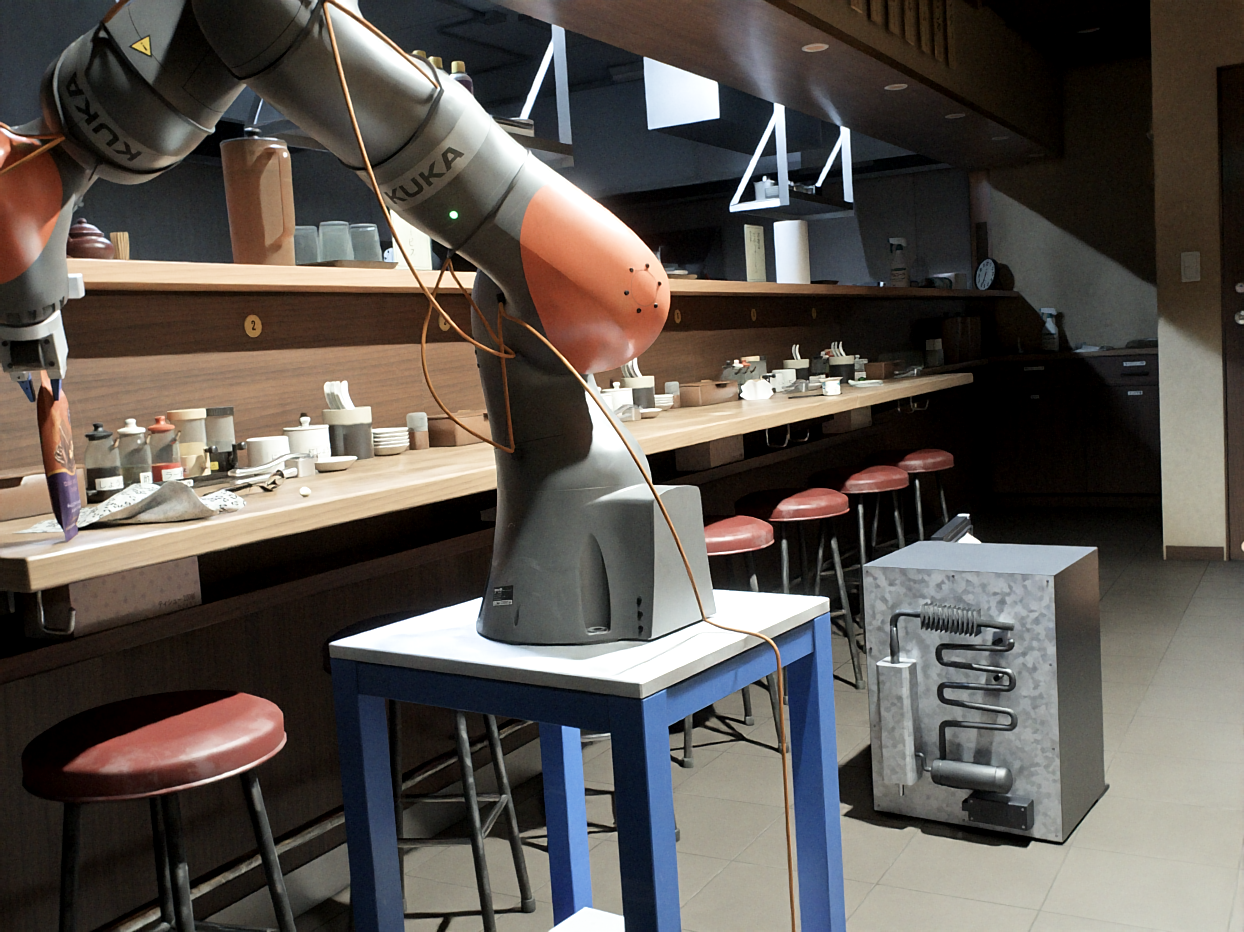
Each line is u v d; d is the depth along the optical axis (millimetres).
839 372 4434
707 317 3957
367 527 2560
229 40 1041
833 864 1434
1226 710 3223
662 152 7442
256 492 1872
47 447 1410
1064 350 7166
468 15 5945
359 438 2342
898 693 2549
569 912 1662
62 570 1360
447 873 2526
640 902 1147
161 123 1145
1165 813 2586
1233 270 4999
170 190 5409
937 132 5804
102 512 1549
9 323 1303
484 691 1234
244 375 2278
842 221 7789
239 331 2269
